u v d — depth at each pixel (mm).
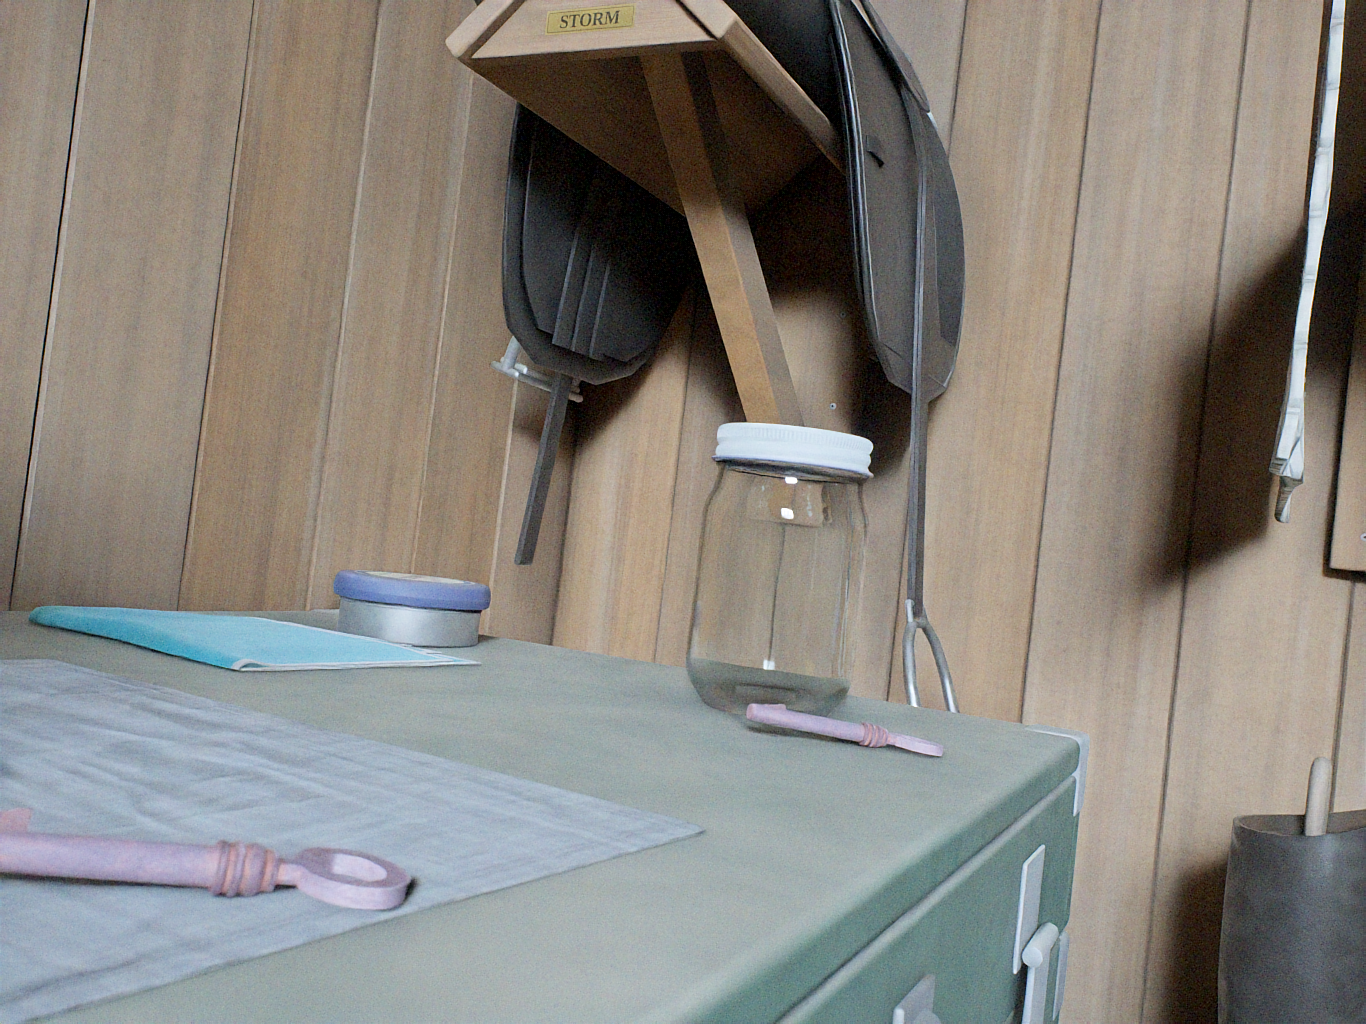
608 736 449
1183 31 1235
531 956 210
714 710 555
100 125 874
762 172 1318
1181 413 1208
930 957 348
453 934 217
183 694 428
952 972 378
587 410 1493
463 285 1268
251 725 384
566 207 1172
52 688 411
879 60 1096
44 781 287
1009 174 1297
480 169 1277
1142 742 1199
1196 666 1184
